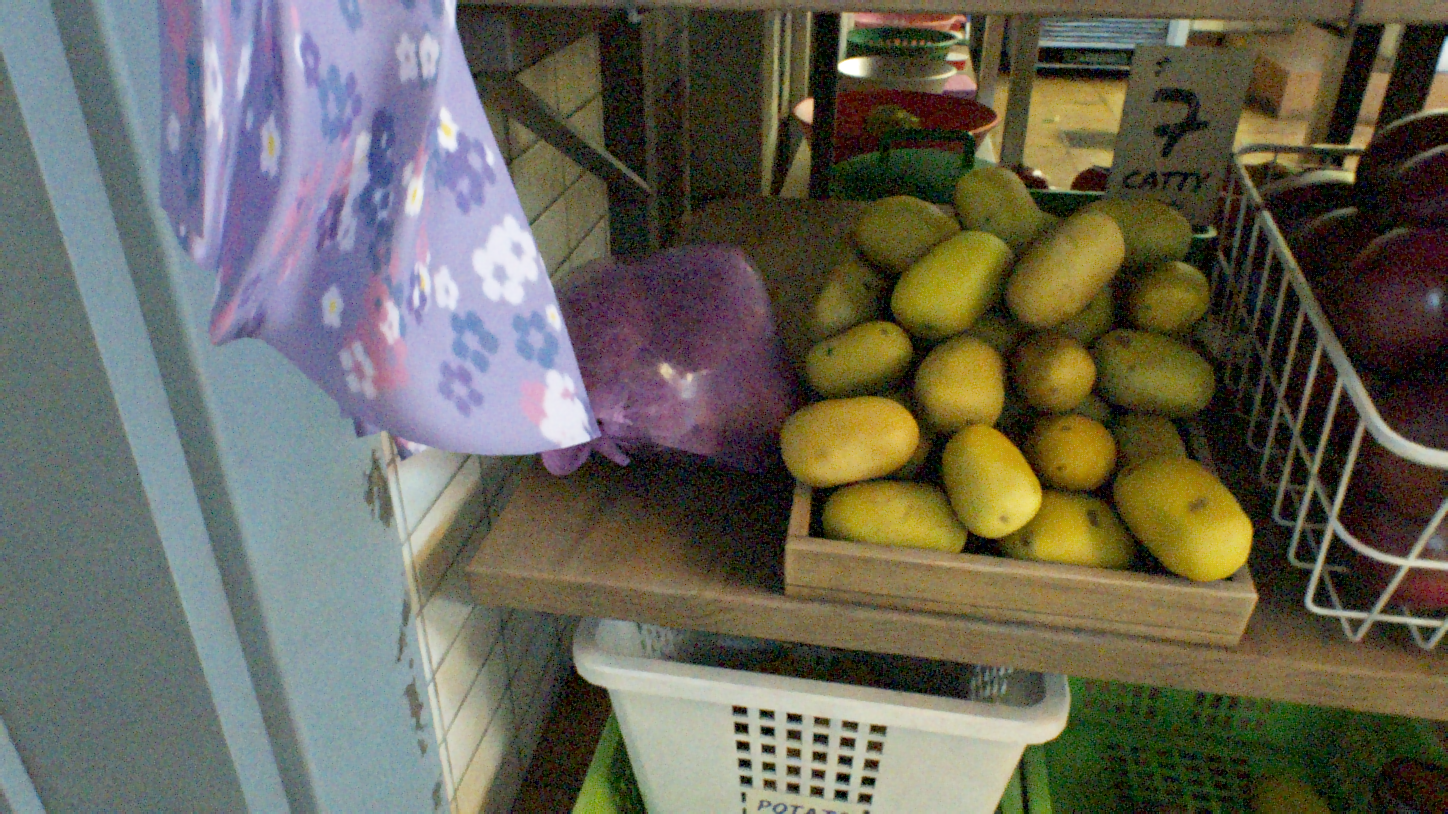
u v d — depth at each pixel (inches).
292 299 10.81
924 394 19.95
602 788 25.65
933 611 19.33
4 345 12.30
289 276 10.67
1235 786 30.25
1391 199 18.29
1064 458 18.90
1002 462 18.31
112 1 10.97
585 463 24.18
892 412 19.29
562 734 32.30
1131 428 20.61
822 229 38.84
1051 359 19.81
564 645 33.85
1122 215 22.57
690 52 41.22
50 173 11.13
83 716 15.53
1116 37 146.49
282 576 15.11
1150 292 20.78
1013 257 21.76
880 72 88.34
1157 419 20.76
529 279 12.16
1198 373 20.78
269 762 16.31
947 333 21.38
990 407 19.89
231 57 9.28
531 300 12.13
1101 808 29.59
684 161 46.30
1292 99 126.83
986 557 18.63
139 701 15.11
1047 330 21.79
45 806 16.89
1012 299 20.67
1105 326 21.65
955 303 21.01
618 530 21.81
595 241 33.46
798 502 19.96
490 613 26.83
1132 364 20.47
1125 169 27.71
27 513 13.62
